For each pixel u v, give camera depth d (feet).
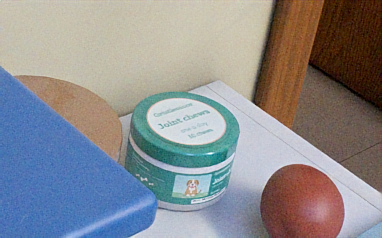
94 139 2.140
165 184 2.532
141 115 2.578
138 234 2.492
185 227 2.538
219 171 2.549
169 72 2.948
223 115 2.628
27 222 1.158
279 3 3.107
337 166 2.835
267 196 2.468
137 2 2.703
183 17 2.864
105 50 2.713
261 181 2.731
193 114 2.612
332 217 2.412
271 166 2.791
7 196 1.189
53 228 1.156
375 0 7.589
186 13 2.864
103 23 2.655
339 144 7.439
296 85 3.357
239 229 2.561
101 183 1.232
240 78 3.209
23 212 1.170
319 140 7.444
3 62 2.484
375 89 7.827
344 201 2.713
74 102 2.237
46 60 2.581
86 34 2.632
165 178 2.523
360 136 7.561
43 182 1.218
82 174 1.241
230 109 2.985
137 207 1.214
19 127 1.298
